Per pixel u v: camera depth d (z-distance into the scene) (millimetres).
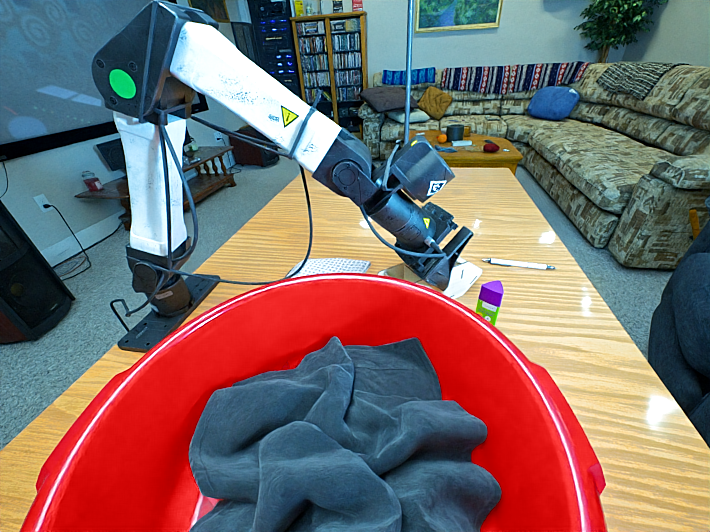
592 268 1836
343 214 881
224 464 294
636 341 1371
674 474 313
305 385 349
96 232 2455
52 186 2156
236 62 321
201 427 312
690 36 2699
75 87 2247
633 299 1597
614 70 2923
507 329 487
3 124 1876
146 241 446
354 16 3751
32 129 2016
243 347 381
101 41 2405
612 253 1879
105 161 2505
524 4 3527
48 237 2151
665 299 1289
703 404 812
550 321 496
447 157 2314
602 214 1917
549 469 217
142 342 489
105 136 2492
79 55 2260
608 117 2936
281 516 223
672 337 1090
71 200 2278
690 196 1500
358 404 326
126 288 1907
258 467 297
